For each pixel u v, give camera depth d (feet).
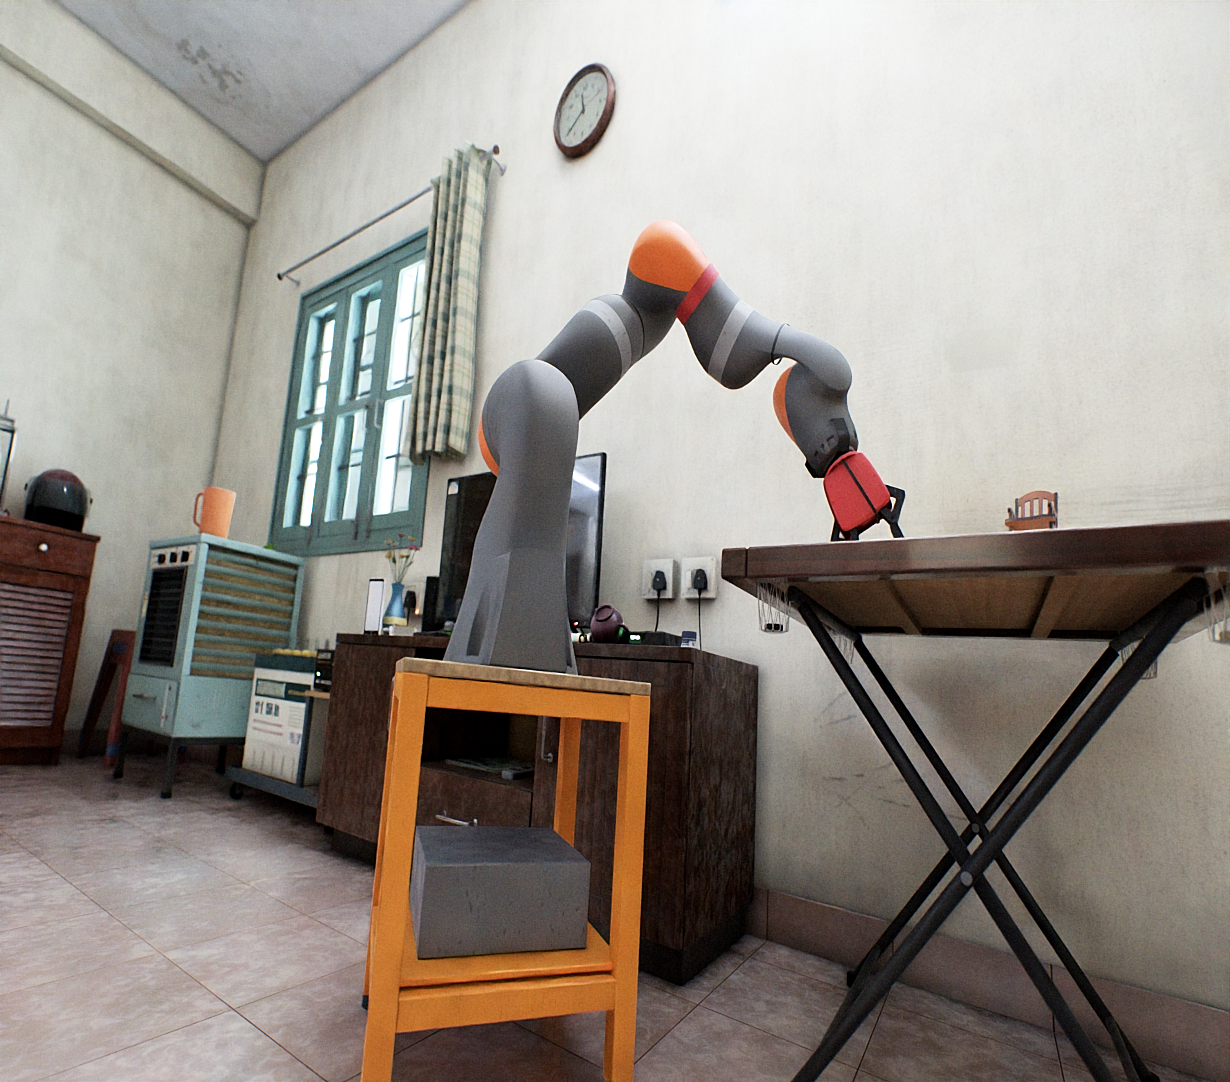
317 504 10.131
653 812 4.214
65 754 10.428
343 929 4.508
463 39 9.651
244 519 11.486
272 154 12.996
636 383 6.737
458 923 2.865
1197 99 4.304
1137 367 4.277
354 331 10.642
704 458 6.119
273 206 12.770
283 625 9.435
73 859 5.418
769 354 3.898
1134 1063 3.446
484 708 2.800
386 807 3.606
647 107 7.235
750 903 5.208
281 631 9.351
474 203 8.283
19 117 10.154
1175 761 3.881
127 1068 2.793
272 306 12.117
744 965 4.559
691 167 6.738
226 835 6.600
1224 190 4.150
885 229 5.421
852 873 4.830
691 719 4.221
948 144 5.220
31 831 6.089
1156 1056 3.718
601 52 7.819
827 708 5.115
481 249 8.626
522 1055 3.182
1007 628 4.252
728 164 6.467
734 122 6.501
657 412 6.522
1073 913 4.052
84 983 3.458
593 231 7.441
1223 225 4.126
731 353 3.987
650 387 6.622
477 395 8.220
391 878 2.573
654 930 4.086
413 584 8.238
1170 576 2.581
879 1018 3.948
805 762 5.152
